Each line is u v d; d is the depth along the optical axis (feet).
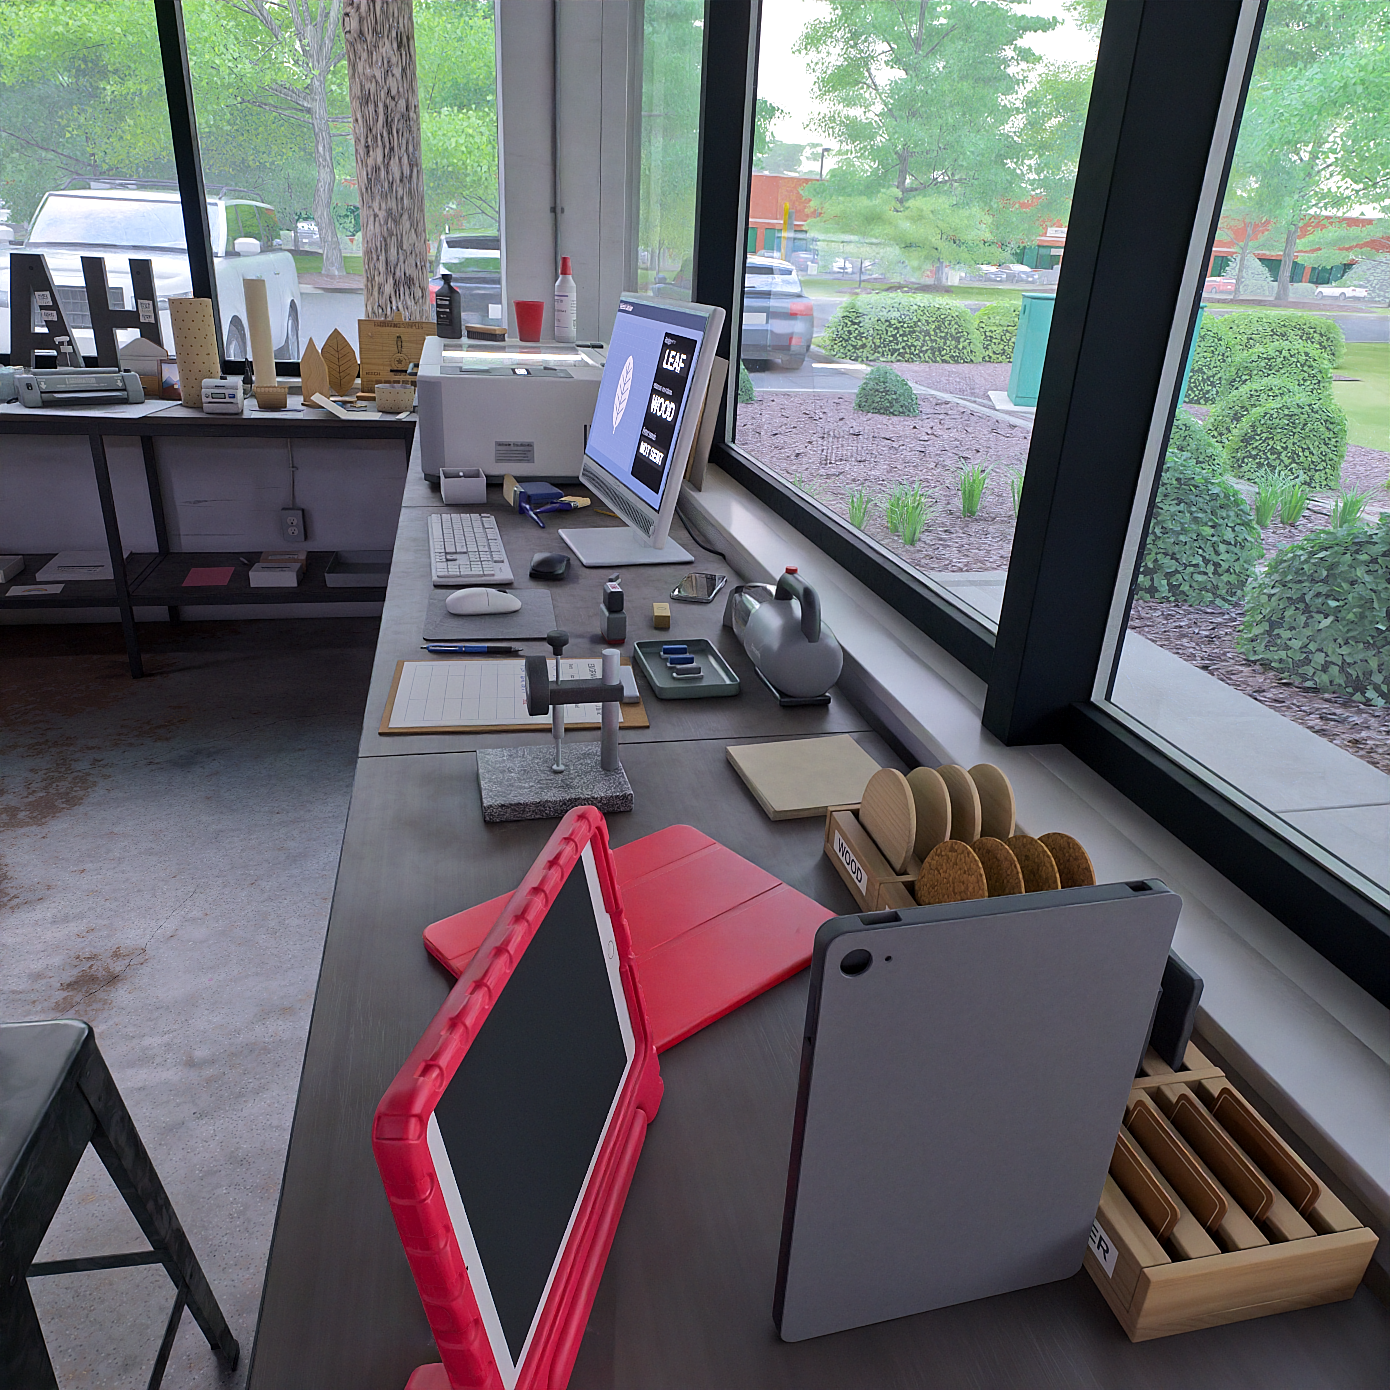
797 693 4.192
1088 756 3.518
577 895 1.880
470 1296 1.337
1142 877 2.884
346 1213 1.931
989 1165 1.689
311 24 75.575
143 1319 4.600
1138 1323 1.750
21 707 10.364
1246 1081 2.244
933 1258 1.748
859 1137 1.580
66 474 11.964
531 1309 1.566
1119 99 2.882
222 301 29.182
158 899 7.498
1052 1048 1.615
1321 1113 2.088
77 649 11.860
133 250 29.791
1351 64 47.644
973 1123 1.637
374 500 12.830
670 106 84.749
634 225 12.228
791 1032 2.446
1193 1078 2.153
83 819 8.461
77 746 9.645
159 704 10.591
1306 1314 1.837
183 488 12.296
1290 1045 2.271
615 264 11.721
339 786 9.184
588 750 3.621
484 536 6.301
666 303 5.805
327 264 79.320
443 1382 1.579
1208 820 2.958
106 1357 4.437
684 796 3.495
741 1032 2.438
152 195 31.773
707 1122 2.178
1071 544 3.370
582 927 1.892
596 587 5.642
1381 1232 1.978
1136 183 2.950
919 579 4.940
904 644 4.587
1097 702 3.606
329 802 8.914
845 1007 1.465
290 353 38.679
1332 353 55.101
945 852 2.664
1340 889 2.569
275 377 11.471
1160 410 3.238
